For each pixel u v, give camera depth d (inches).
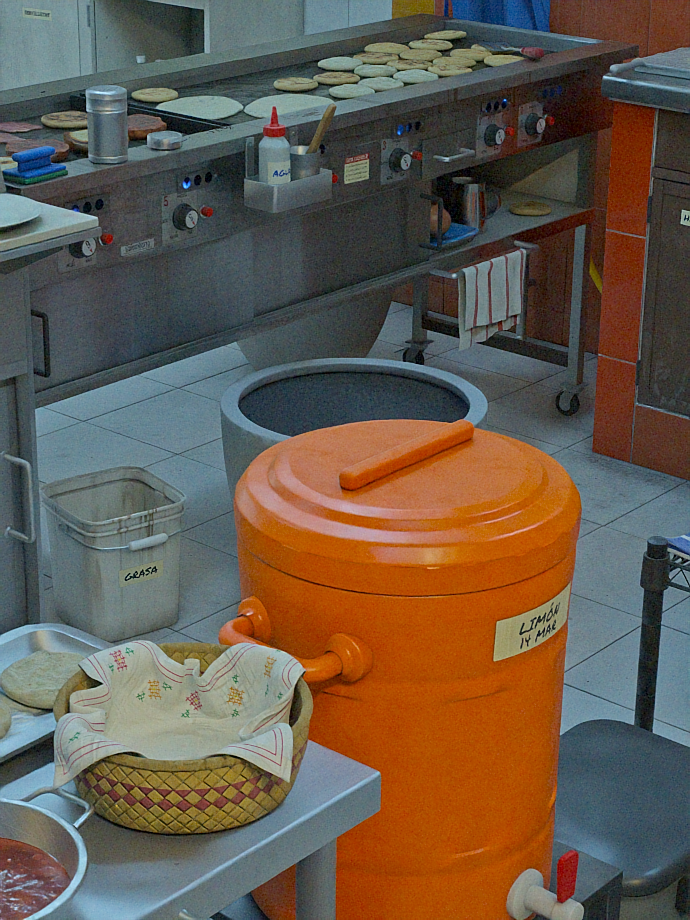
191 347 147.22
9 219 121.22
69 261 134.84
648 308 177.30
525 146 172.38
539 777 76.09
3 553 135.55
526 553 70.84
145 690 67.81
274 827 62.96
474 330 173.37
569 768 93.57
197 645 68.01
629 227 176.08
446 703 72.00
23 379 131.80
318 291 158.31
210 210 143.23
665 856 87.29
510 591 71.15
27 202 123.13
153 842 62.08
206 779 61.07
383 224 162.50
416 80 167.54
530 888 76.93
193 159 139.26
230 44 218.43
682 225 172.77
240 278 149.89
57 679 70.26
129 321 142.01
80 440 187.14
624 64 169.64
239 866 61.46
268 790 62.64
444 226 173.01
